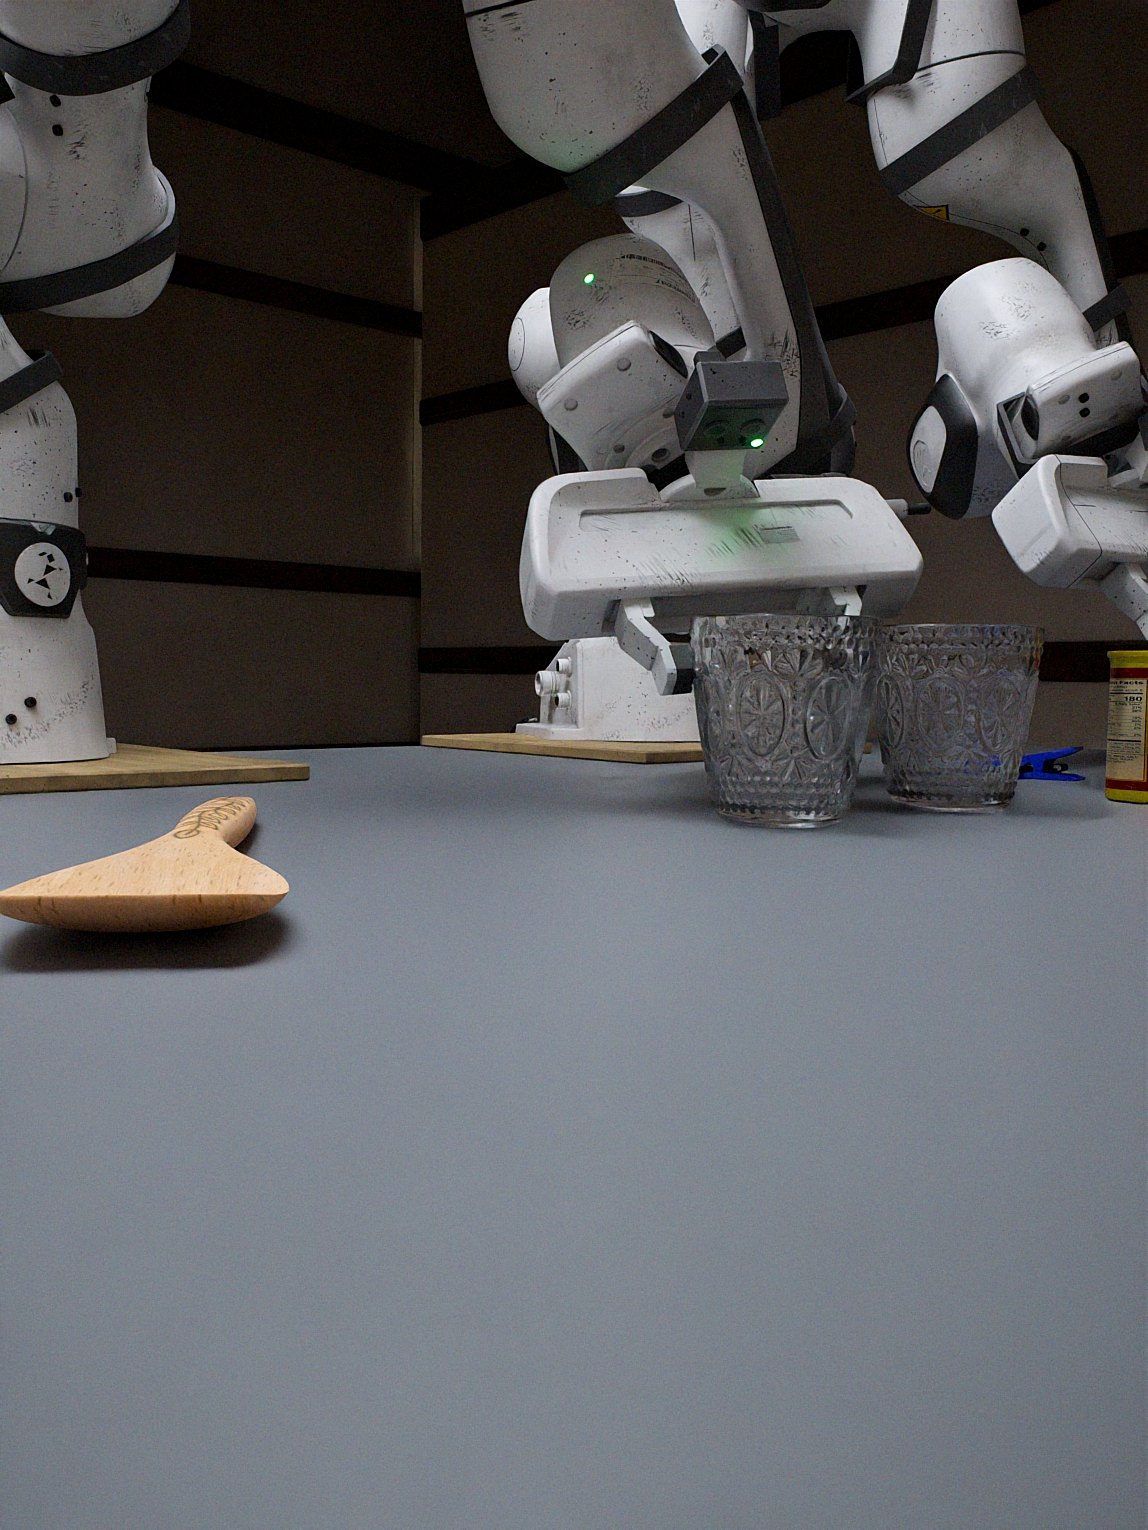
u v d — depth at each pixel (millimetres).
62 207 800
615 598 642
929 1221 168
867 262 3561
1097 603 3137
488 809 668
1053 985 299
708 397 626
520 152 5280
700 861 491
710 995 284
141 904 304
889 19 952
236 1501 110
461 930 352
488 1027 256
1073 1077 230
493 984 292
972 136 945
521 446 4591
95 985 287
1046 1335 140
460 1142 193
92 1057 234
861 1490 113
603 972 305
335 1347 135
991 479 992
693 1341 137
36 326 4075
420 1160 186
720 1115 207
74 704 821
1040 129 964
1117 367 835
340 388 4791
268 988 285
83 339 4172
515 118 728
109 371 4231
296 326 4660
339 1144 192
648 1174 182
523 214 4542
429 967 308
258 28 4512
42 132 791
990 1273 154
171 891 369
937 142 951
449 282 4844
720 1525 108
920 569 681
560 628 651
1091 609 3148
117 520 4274
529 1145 193
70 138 781
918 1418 124
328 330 4745
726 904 399
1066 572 822
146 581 4350
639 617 639
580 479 667
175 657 4431
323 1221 165
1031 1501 112
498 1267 153
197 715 4495
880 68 966
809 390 806
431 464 4960
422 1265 153
